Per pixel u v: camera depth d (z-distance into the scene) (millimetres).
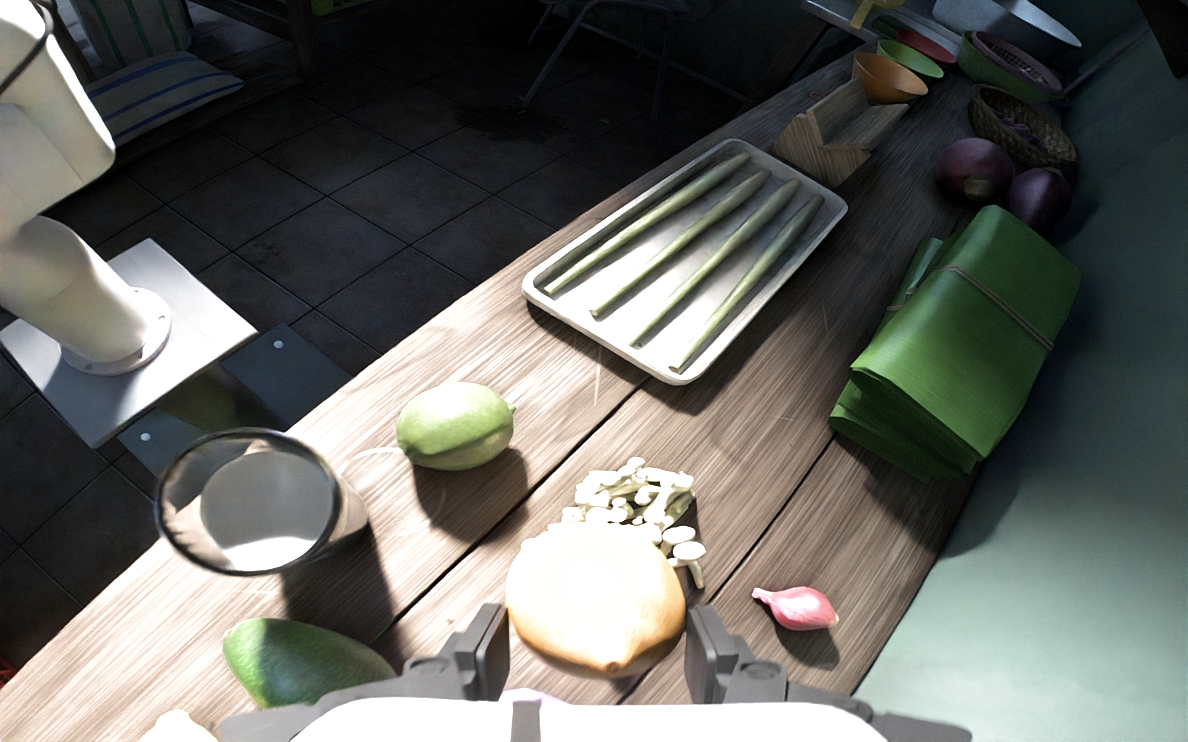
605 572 151
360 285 1260
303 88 1505
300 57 1365
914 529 409
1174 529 236
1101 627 230
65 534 881
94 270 381
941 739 83
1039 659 247
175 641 269
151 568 284
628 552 163
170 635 270
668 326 433
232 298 1175
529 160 1542
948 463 391
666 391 413
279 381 1109
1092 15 1003
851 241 534
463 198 1431
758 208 498
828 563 382
